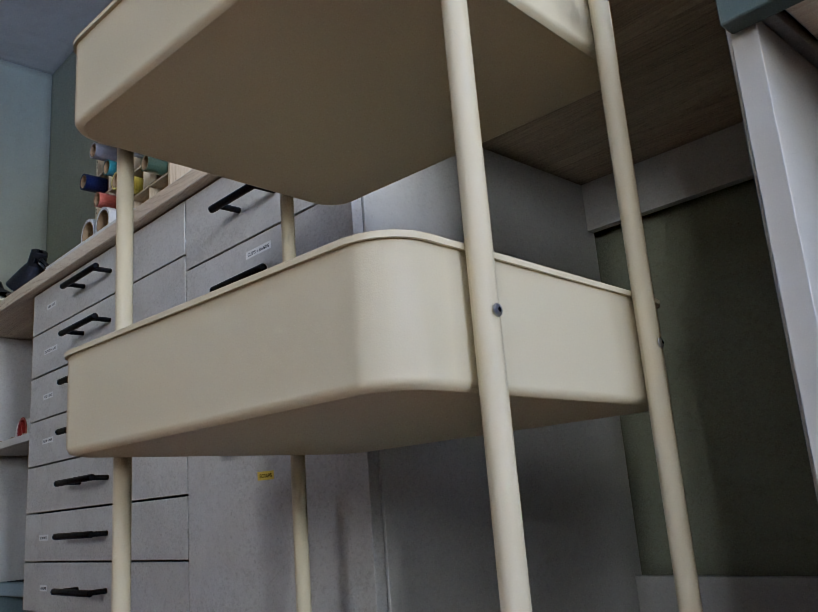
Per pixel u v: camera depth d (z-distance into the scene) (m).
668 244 1.359
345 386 0.420
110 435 0.588
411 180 1.128
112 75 0.664
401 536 0.966
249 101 0.688
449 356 0.429
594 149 1.305
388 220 1.077
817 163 0.532
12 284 2.549
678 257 1.343
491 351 0.432
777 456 1.191
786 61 0.535
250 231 1.210
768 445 1.202
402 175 0.868
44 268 2.506
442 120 0.750
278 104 0.697
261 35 0.594
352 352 0.418
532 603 1.103
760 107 0.501
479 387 0.434
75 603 1.514
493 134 0.787
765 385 1.215
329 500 1.002
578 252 1.394
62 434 1.654
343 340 0.425
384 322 0.414
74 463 1.592
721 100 1.171
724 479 1.244
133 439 0.568
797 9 0.516
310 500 1.030
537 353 0.492
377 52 0.629
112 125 0.711
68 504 1.591
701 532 1.261
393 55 0.635
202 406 0.509
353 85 0.675
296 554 0.817
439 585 0.990
